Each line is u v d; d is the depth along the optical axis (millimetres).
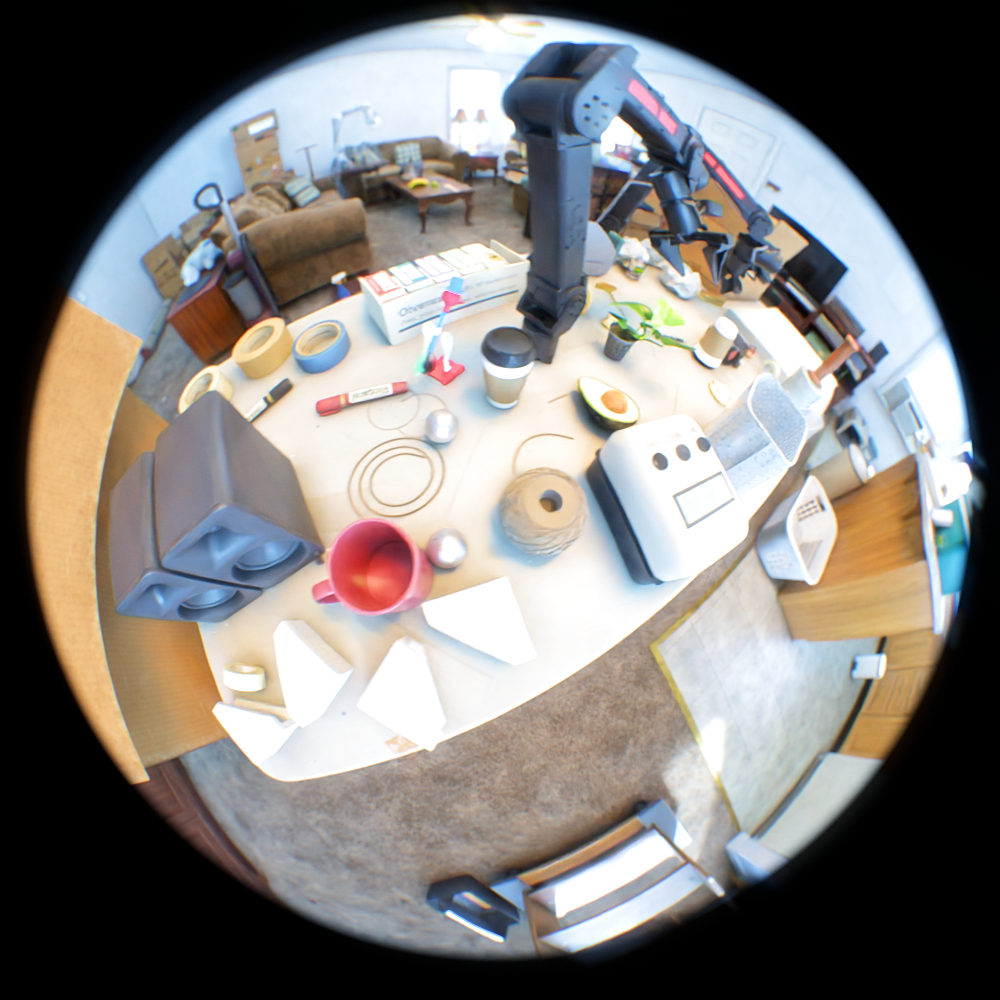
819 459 1452
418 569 228
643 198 422
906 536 410
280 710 225
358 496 342
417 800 676
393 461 363
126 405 229
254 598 274
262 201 976
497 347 306
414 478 356
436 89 1471
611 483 319
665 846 460
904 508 493
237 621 264
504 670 283
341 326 406
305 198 1506
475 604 266
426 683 264
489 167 2576
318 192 1613
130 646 137
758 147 788
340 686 252
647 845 476
